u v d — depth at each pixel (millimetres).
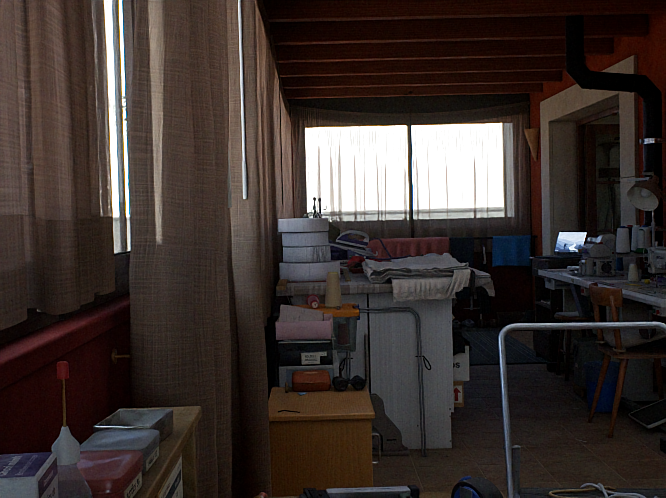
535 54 6898
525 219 9613
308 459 2980
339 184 9564
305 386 3345
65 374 733
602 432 4774
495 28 6167
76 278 986
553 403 5520
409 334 4508
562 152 8788
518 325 2431
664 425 4708
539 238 9360
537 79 8340
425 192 9604
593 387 5258
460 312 9730
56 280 919
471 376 6498
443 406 4526
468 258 9422
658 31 6004
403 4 5438
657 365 4963
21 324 1116
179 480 1044
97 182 1104
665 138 5837
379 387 4517
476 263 9712
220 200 1811
